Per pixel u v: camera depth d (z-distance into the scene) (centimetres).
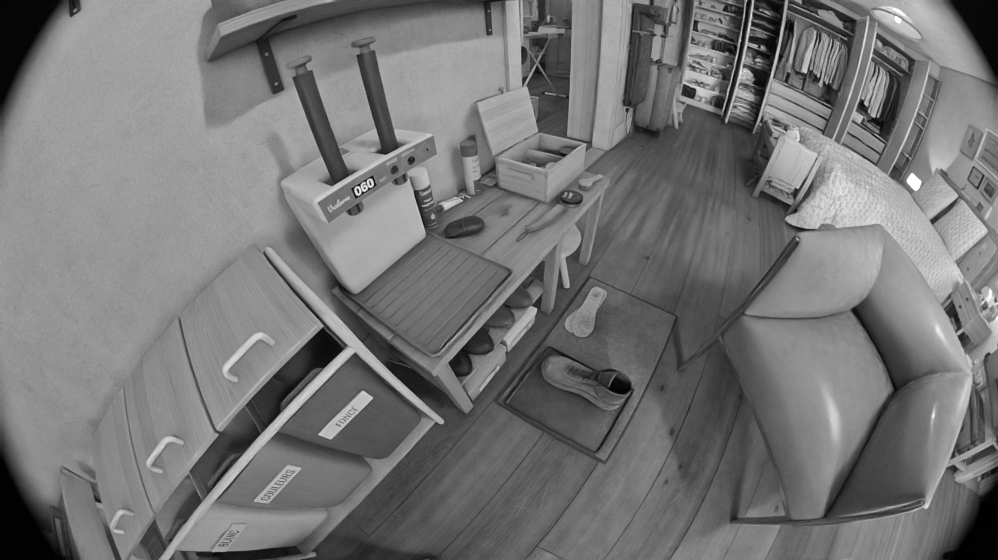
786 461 43.1
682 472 73.9
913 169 119.2
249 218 47.6
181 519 18.7
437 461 83.2
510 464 82.2
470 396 92.4
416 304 67.7
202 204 37.2
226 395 27.2
